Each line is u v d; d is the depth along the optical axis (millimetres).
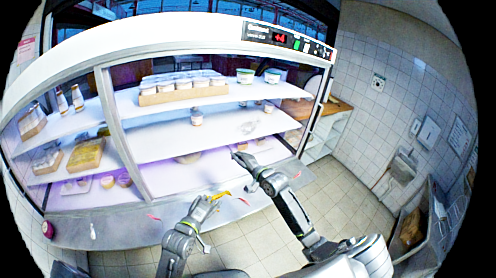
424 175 784
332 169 2051
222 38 388
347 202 1527
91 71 257
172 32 313
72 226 339
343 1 1261
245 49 441
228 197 772
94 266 502
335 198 1594
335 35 1704
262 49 467
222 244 1117
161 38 308
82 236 337
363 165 1790
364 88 1579
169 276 217
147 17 252
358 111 1760
